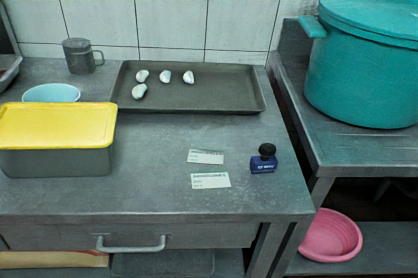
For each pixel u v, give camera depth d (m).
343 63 0.743
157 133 0.803
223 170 0.722
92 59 0.977
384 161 0.750
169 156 0.744
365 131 0.843
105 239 0.698
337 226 1.310
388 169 0.750
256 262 0.848
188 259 1.164
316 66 0.821
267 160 0.695
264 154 0.673
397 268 1.233
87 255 1.087
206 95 0.944
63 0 1.030
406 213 1.661
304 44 1.136
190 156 0.747
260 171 0.714
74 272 1.121
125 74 0.995
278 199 0.670
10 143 0.585
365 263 1.241
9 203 0.619
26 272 1.110
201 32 1.127
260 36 1.148
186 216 0.636
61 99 0.832
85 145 0.597
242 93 0.965
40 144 0.588
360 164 0.738
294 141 1.525
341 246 1.281
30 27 1.085
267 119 0.877
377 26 0.649
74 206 0.624
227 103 0.920
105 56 1.173
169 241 0.723
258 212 0.642
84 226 0.664
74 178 0.677
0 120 0.642
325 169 0.738
